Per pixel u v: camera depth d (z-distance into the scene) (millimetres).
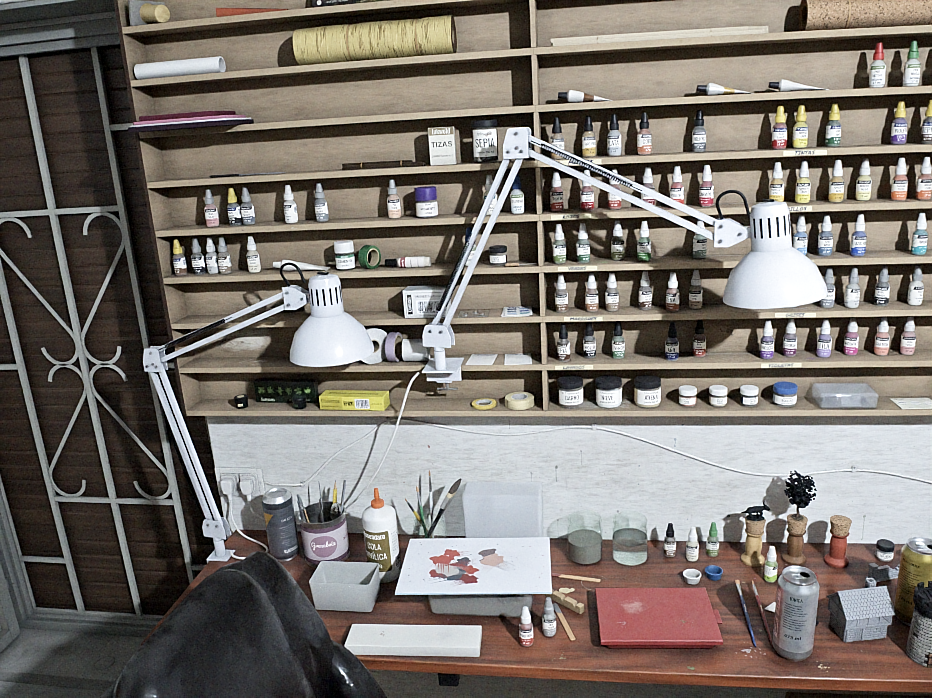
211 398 1724
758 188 1422
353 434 1703
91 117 1815
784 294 1151
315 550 1624
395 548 1566
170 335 1608
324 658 1178
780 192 1369
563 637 1374
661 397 1570
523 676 1312
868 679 1219
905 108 1344
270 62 1483
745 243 1455
